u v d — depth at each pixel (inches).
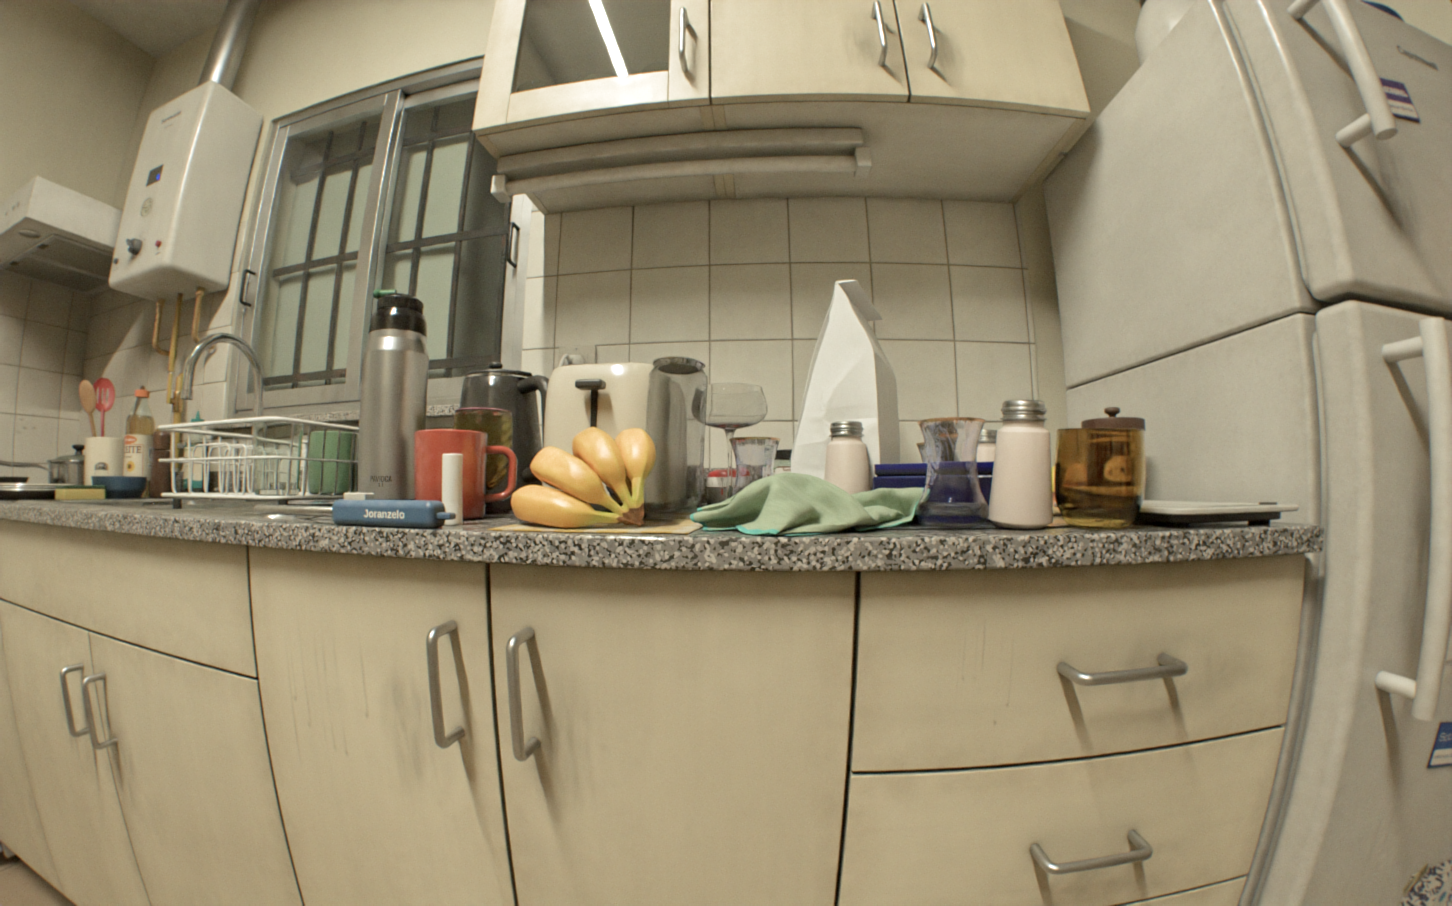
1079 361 32.04
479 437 22.48
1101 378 30.00
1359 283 11.95
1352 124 11.01
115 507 22.08
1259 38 13.01
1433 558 9.82
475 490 22.31
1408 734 11.17
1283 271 14.95
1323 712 12.78
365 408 24.11
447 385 44.50
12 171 35.56
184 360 46.82
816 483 17.95
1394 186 11.49
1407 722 11.21
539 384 31.49
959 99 26.07
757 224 39.61
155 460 39.64
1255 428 17.33
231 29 41.55
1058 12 25.10
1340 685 12.25
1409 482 11.54
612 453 18.13
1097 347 29.74
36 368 43.26
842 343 25.89
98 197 48.20
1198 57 16.67
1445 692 10.91
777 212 39.45
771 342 39.37
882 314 38.43
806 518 16.79
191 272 40.82
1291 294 14.72
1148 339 24.55
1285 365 15.46
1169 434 23.26
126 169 50.41
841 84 26.75
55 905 23.35
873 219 38.58
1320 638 13.50
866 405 25.26
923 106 27.06
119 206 50.22
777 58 27.20
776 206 39.46
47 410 45.18
